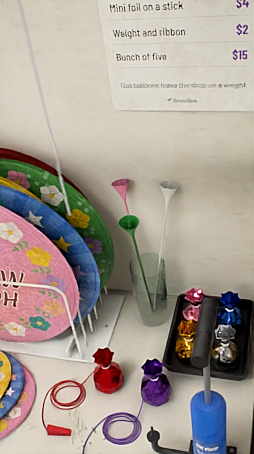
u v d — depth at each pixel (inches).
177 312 51.15
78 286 46.36
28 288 45.50
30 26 39.59
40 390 47.30
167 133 42.59
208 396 34.06
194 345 29.26
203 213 46.86
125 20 37.37
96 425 44.01
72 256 44.11
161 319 51.98
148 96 40.69
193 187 45.34
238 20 35.53
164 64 38.75
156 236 49.94
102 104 42.33
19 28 39.91
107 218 49.99
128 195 47.61
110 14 37.36
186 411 44.03
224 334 45.70
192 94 39.71
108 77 40.71
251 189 44.05
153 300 54.04
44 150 46.67
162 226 48.97
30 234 41.27
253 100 38.86
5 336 51.20
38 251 42.26
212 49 37.20
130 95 41.01
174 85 39.60
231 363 45.70
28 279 44.73
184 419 43.50
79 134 44.70
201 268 51.17
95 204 49.24
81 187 48.34
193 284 52.84
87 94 42.09
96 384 45.88
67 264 42.56
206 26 36.29
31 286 43.96
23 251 42.66
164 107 40.96
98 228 45.95
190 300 48.14
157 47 38.06
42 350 50.45
